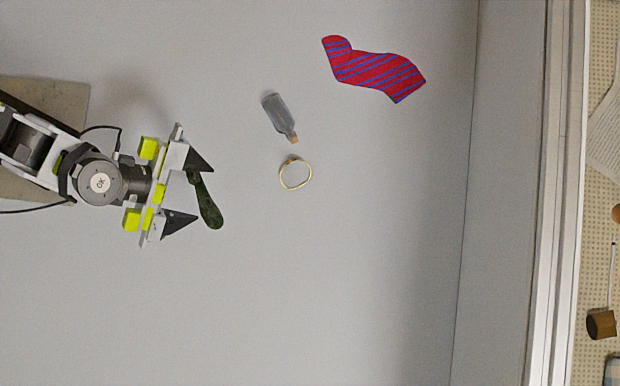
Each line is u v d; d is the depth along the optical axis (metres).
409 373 1.244
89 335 1.252
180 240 1.273
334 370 1.245
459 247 1.271
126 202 1.282
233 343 1.251
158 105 1.304
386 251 1.271
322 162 1.291
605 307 1.519
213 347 1.250
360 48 1.317
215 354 1.248
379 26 1.323
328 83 1.309
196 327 1.254
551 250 0.708
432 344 1.250
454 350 1.234
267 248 1.271
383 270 1.266
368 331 1.253
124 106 1.304
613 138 1.565
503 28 1.113
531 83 0.929
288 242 1.273
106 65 1.314
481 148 1.197
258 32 1.321
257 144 1.295
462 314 1.205
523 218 0.907
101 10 1.328
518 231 0.924
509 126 1.024
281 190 1.284
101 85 1.309
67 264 1.268
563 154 0.730
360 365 1.246
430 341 1.251
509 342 0.905
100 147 1.295
